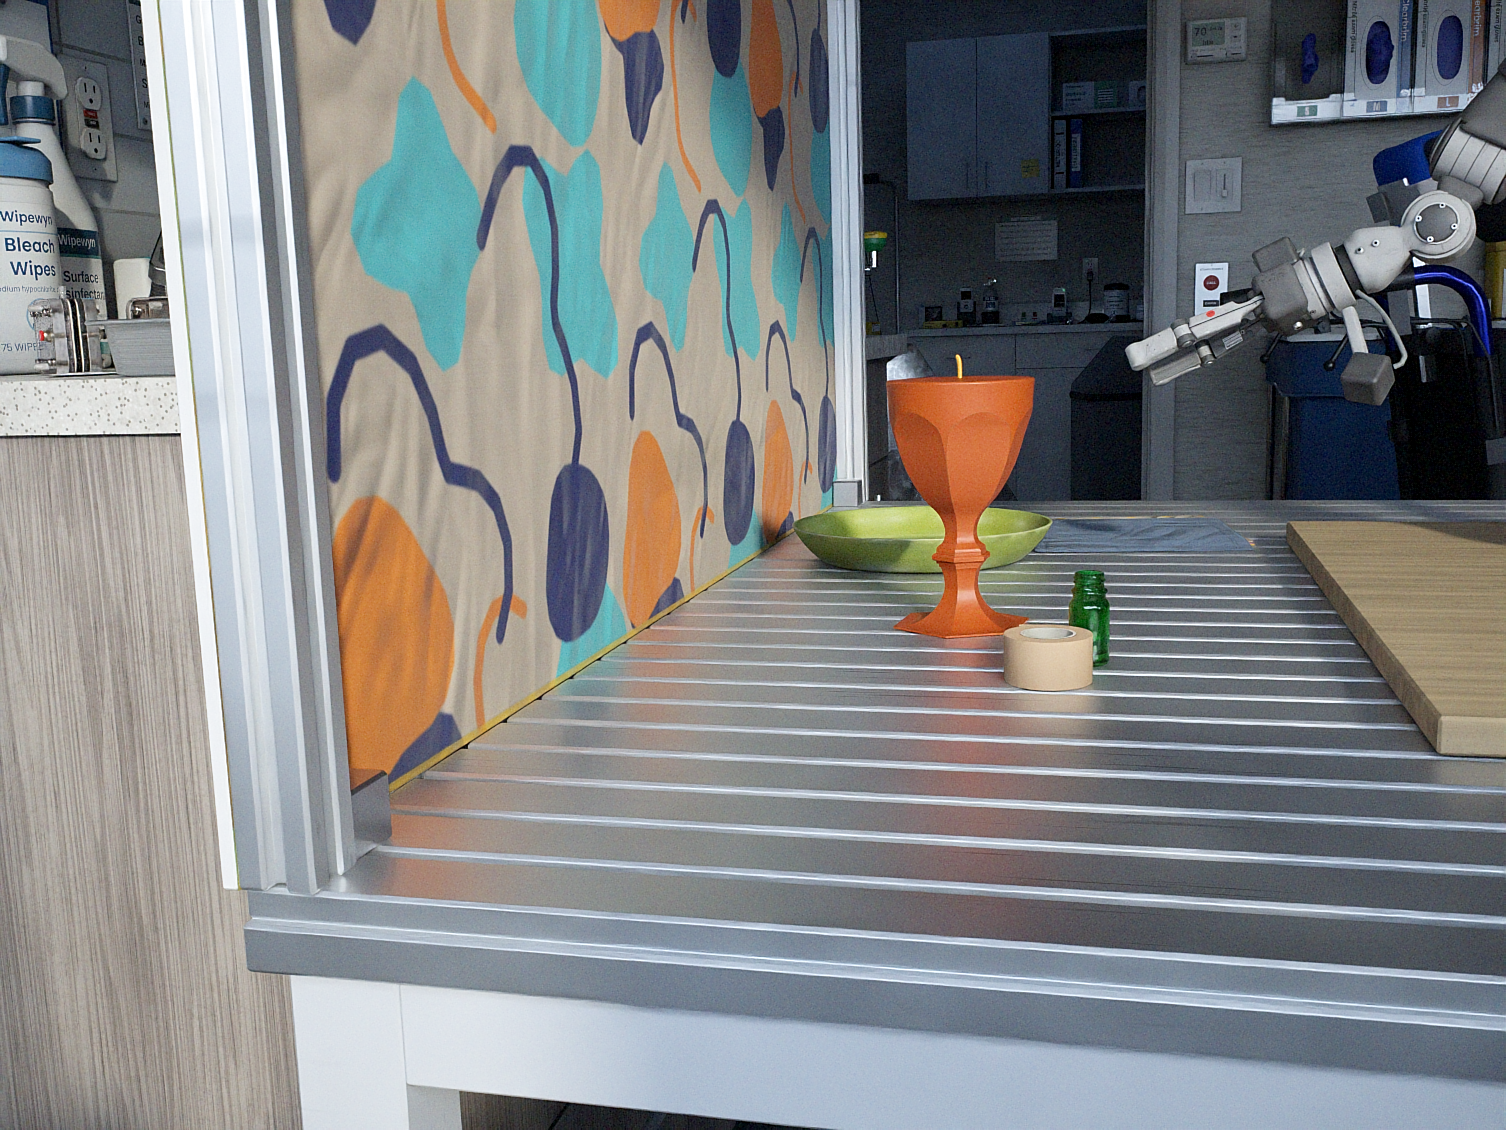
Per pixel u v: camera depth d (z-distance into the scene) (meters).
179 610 0.879
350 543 0.579
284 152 0.479
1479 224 1.941
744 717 0.714
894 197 6.764
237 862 0.507
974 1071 0.463
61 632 0.903
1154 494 3.293
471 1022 0.505
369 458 0.593
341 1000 0.517
